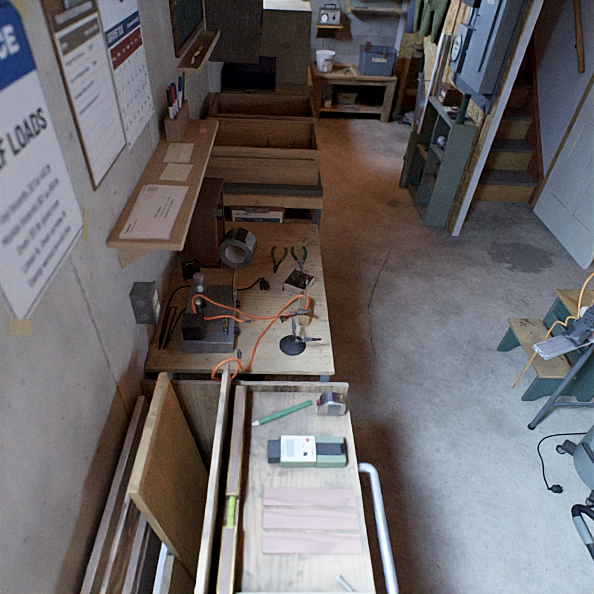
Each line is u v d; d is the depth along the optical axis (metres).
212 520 0.805
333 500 0.934
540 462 1.979
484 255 3.206
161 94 1.336
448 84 3.289
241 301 1.431
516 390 2.282
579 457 1.859
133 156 1.084
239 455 0.942
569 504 1.840
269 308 1.412
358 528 0.894
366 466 1.029
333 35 5.040
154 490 0.900
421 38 5.076
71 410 0.775
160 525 0.923
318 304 1.437
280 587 0.811
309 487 0.955
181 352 1.255
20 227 0.604
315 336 1.327
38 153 0.646
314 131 1.872
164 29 1.354
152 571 1.000
